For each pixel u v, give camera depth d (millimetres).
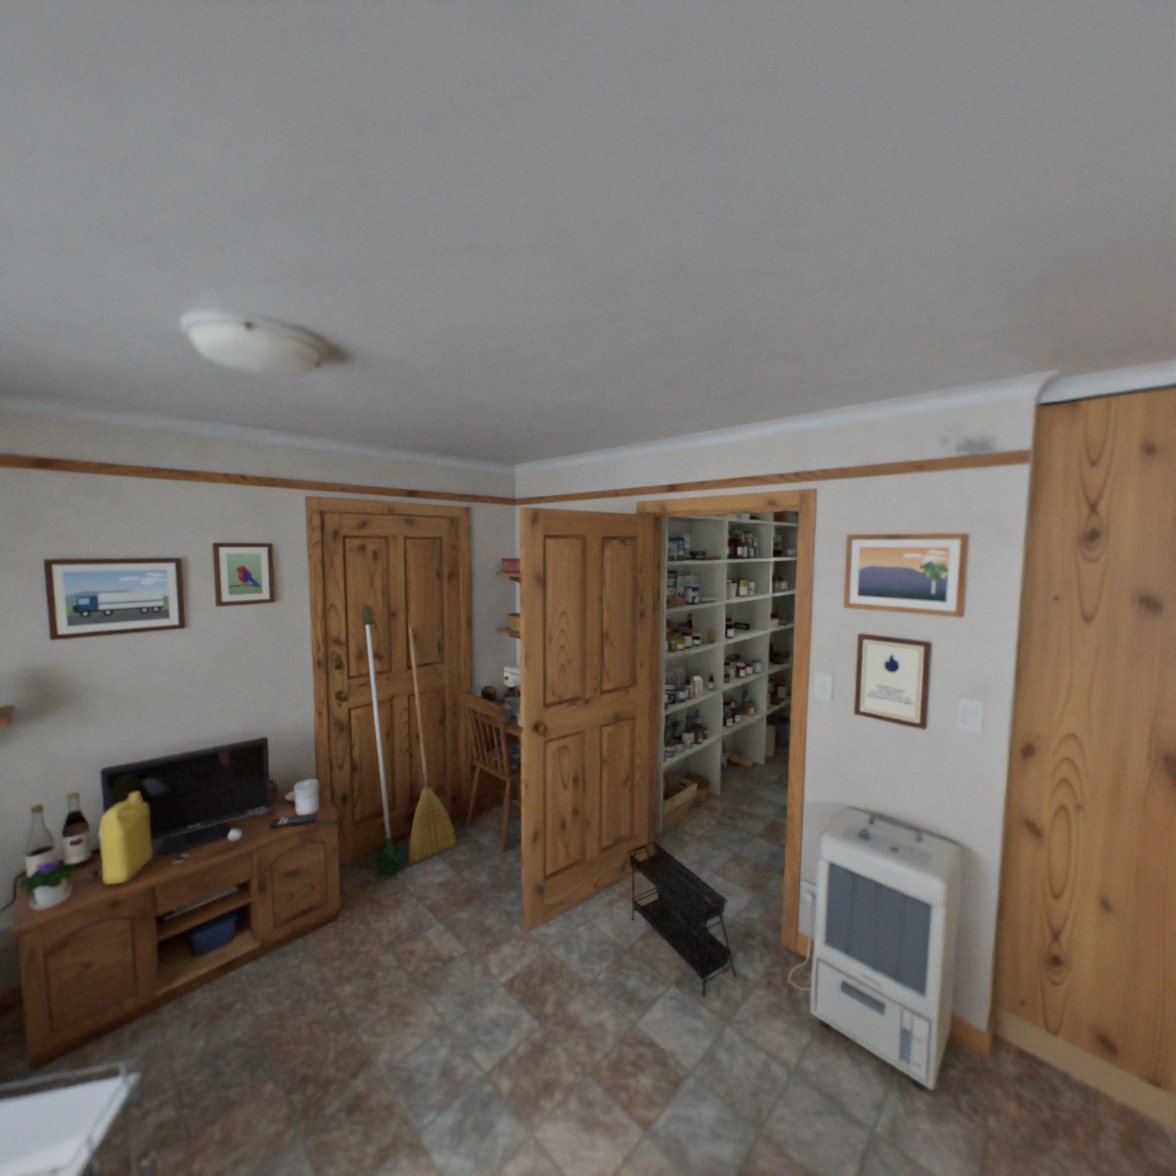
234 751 2249
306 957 2254
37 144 701
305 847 2319
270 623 2551
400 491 2975
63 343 1404
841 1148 1551
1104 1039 1708
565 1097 1690
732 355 1460
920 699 1908
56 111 647
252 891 2207
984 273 1015
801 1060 1816
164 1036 1889
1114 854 1667
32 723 1985
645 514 2702
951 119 650
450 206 824
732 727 3896
